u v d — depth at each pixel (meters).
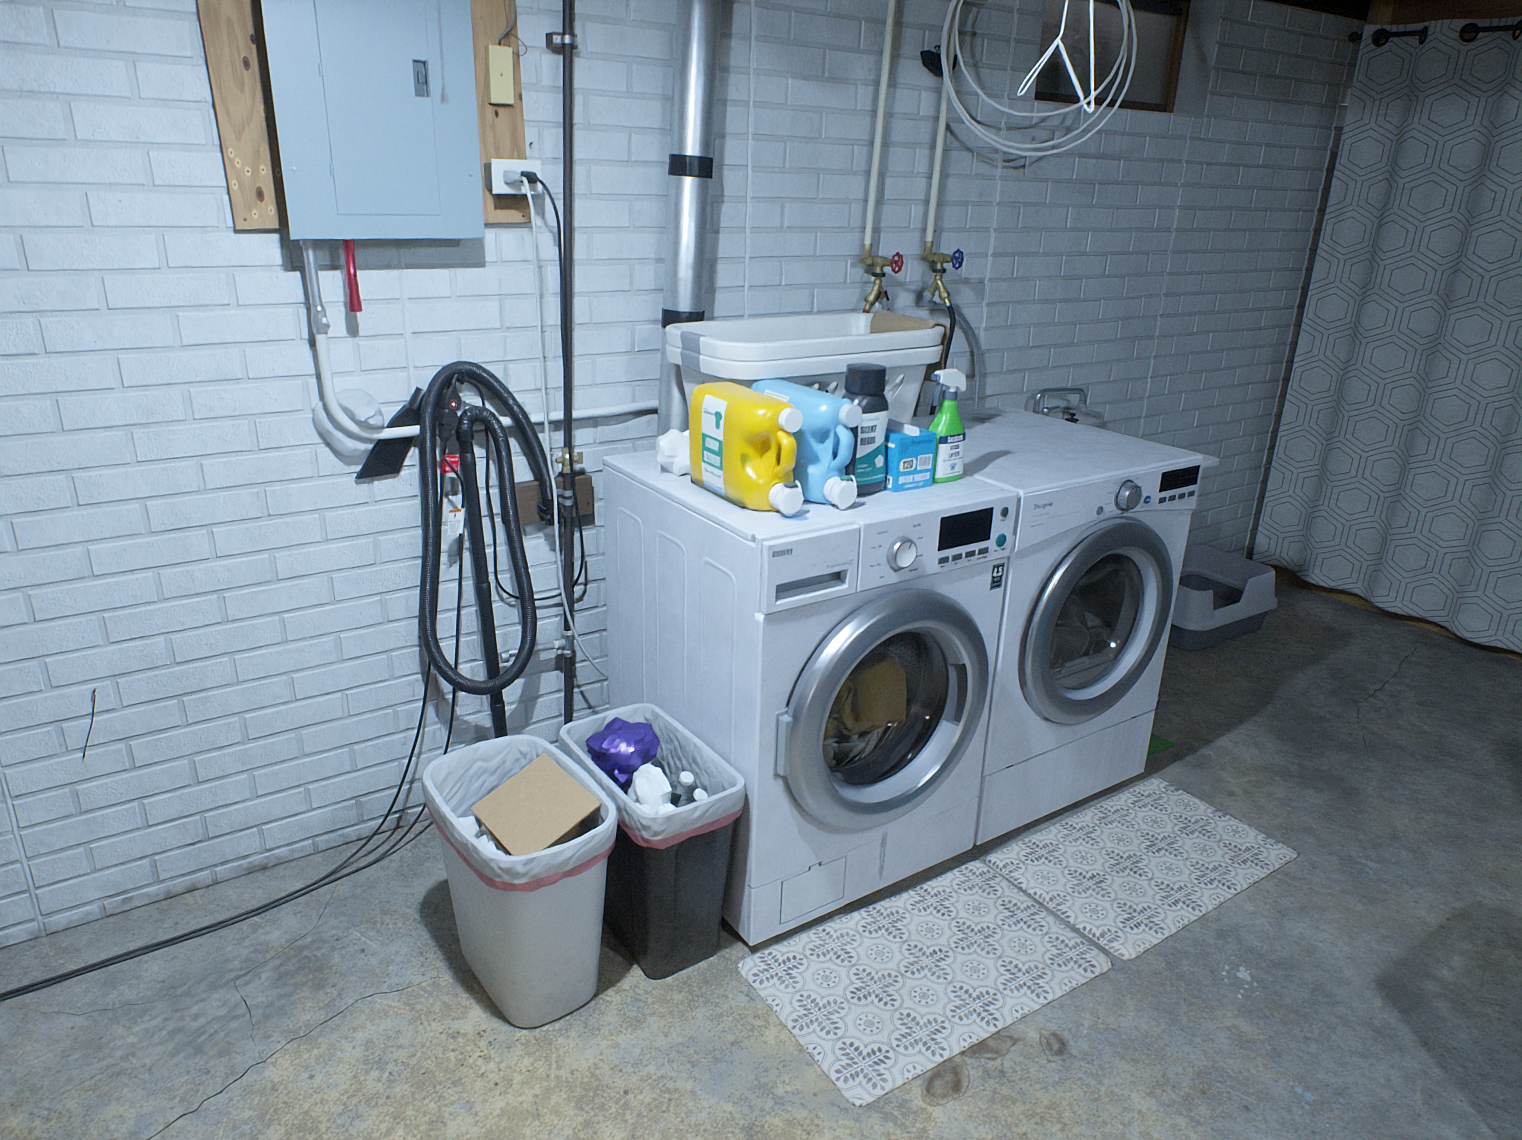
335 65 1.960
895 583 2.153
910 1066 1.986
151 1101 1.878
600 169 2.429
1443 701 3.521
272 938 2.284
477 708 2.692
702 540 2.124
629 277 2.555
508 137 2.269
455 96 2.097
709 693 2.216
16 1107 1.858
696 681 2.257
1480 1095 1.971
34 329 1.924
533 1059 1.991
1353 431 4.083
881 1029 2.071
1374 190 3.915
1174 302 3.791
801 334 2.668
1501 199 3.536
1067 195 3.313
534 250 2.207
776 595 2.016
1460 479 3.839
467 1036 2.039
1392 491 4.043
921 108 2.890
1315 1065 2.029
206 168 1.993
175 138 1.951
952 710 2.388
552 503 2.535
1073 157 3.278
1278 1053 2.055
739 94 2.567
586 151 2.397
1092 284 3.511
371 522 2.386
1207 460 3.134
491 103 2.228
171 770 2.307
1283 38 3.672
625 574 2.474
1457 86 3.611
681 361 2.368
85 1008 2.080
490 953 2.035
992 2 2.913
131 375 2.030
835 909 2.426
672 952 2.179
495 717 2.596
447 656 2.598
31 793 2.166
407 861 2.552
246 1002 2.107
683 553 2.201
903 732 2.455
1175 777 3.016
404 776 2.543
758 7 2.525
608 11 2.326
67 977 2.149
